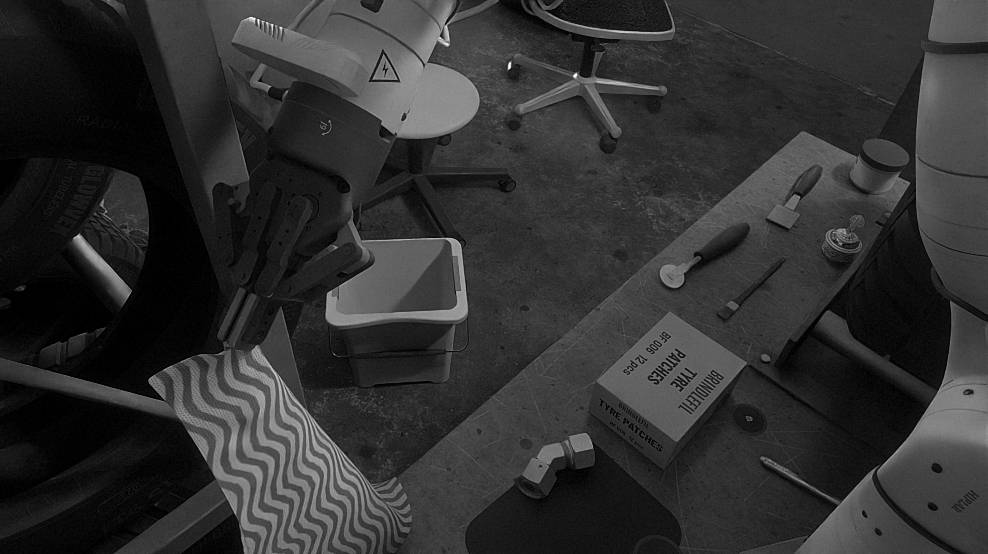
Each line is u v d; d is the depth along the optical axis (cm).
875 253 63.9
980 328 46.4
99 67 50.2
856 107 298.7
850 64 323.5
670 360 82.5
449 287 186.2
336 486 62.2
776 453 82.0
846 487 79.5
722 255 104.2
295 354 194.7
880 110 298.2
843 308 98.3
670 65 313.7
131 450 77.1
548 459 75.9
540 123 277.0
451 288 180.6
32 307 168.2
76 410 89.5
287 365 76.6
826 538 61.2
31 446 86.2
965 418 46.4
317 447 58.9
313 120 43.3
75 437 88.8
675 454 79.7
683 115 286.7
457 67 301.7
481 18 332.8
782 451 82.2
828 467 81.1
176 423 78.8
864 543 55.8
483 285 216.5
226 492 50.3
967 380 49.8
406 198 241.9
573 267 224.1
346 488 63.8
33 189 98.7
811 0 367.1
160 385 44.9
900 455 49.5
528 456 79.8
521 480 76.3
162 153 58.4
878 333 68.9
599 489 77.4
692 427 77.8
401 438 179.0
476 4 342.1
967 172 37.5
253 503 52.8
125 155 57.3
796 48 330.9
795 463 81.2
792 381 88.4
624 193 250.7
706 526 75.4
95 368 88.8
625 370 81.2
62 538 73.5
